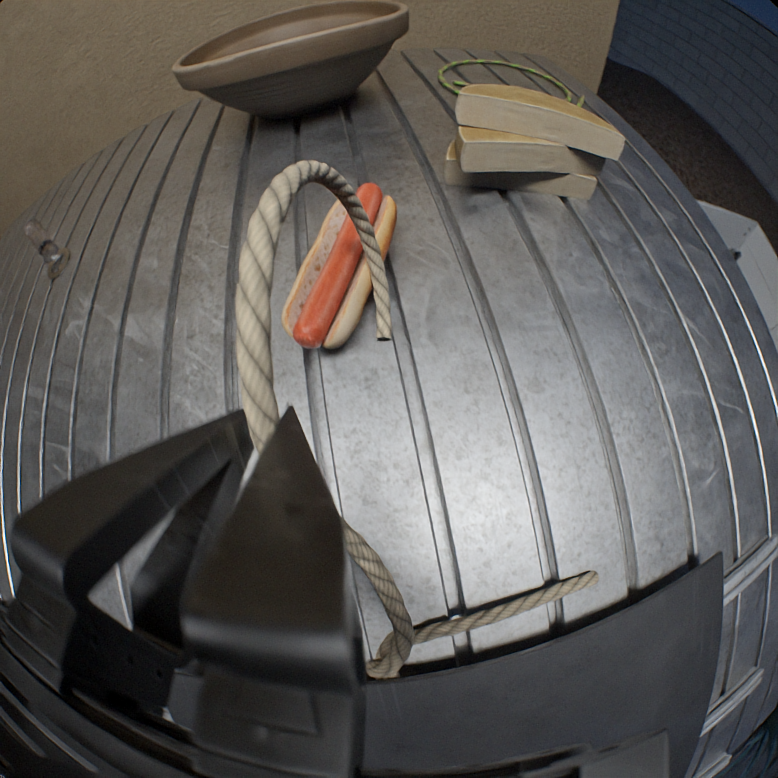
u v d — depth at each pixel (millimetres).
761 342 210
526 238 266
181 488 67
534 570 180
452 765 119
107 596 184
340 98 329
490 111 203
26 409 241
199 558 73
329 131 316
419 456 219
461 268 245
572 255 245
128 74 342
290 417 92
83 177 384
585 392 211
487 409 212
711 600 132
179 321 249
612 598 168
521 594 177
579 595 172
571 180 247
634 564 175
